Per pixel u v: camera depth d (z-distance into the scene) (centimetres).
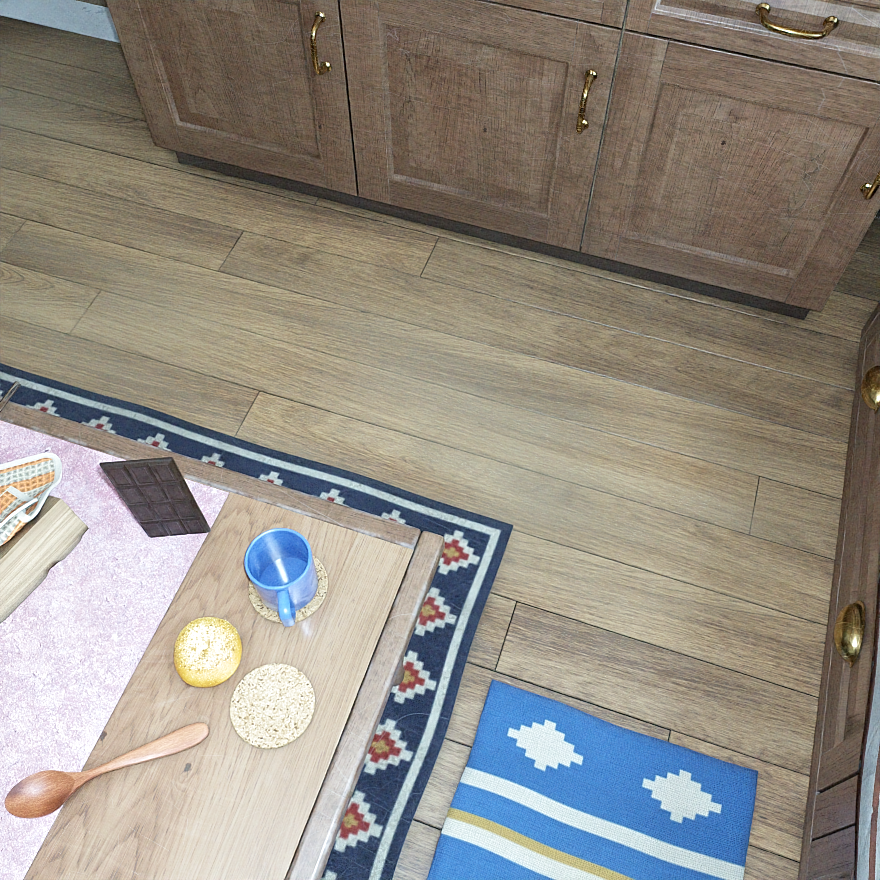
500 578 148.3
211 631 93.9
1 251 186.7
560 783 130.7
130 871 84.9
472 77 151.2
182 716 92.7
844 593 135.0
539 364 172.0
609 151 154.3
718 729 135.5
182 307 178.7
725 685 139.1
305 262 185.5
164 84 176.1
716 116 142.3
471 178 170.0
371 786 129.5
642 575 148.9
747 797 129.7
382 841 125.6
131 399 166.7
